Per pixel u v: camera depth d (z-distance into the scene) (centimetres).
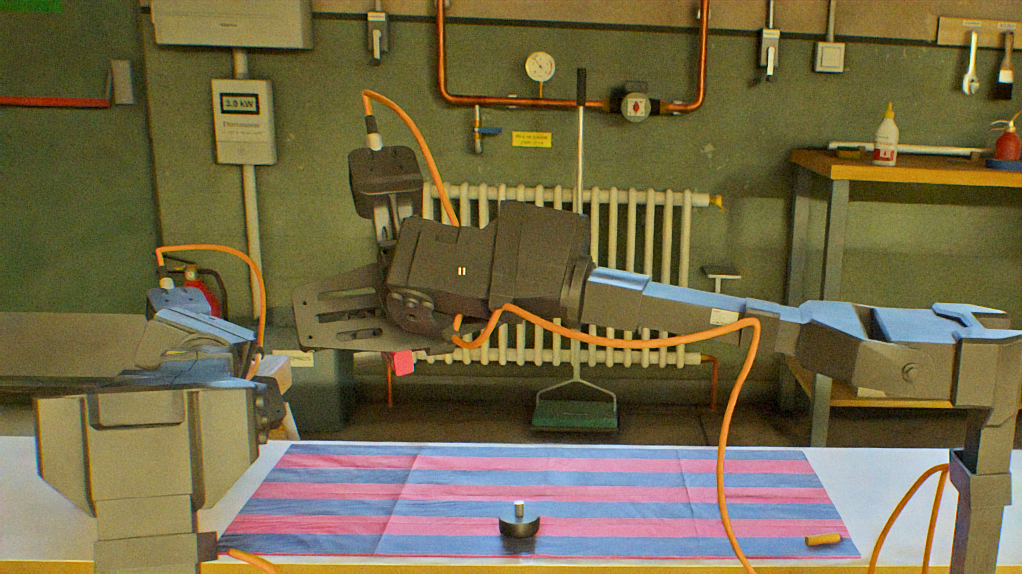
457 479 98.1
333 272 341.0
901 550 87.5
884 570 84.8
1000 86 333.0
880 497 98.5
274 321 335.1
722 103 334.3
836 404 310.0
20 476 94.0
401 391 354.3
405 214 70.8
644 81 330.2
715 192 343.1
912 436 341.2
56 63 322.9
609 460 104.7
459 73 324.8
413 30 319.7
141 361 69.7
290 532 85.4
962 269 358.1
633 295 60.2
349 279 71.4
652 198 329.4
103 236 340.8
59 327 348.7
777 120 337.4
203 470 48.4
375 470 99.3
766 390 364.9
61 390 45.2
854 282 356.5
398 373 80.8
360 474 98.2
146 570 45.9
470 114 329.0
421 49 321.7
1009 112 342.5
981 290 361.0
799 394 366.3
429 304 62.2
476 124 322.1
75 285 345.0
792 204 344.2
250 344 75.8
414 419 336.1
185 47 315.6
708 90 332.6
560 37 323.9
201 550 46.9
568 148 334.8
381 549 83.1
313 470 98.6
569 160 336.0
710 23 326.2
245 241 335.5
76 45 321.7
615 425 324.7
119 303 348.1
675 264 349.5
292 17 303.2
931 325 61.4
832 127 339.5
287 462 100.2
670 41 327.0
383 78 323.4
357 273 71.7
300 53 319.0
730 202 344.5
